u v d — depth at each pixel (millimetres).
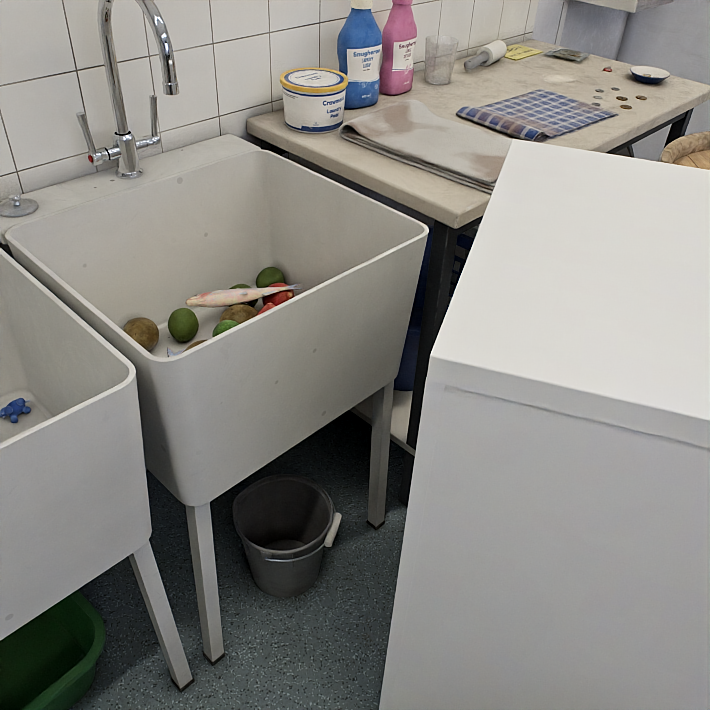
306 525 1658
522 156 1081
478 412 704
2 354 1231
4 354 1233
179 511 1761
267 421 1136
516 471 737
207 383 970
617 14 2568
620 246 865
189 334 1398
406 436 1698
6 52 1124
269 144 1553
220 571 1629
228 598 1575
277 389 1107
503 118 1538
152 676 1426
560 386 649
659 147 2764
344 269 1417
